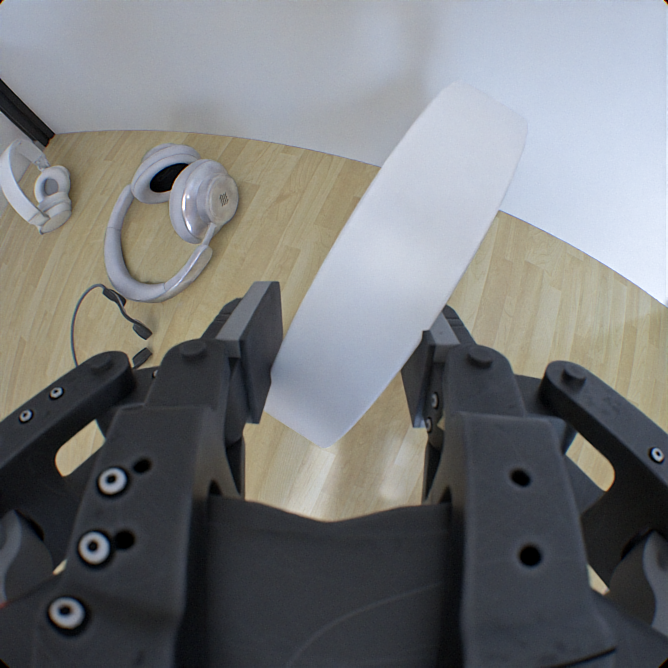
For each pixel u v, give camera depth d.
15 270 0.399
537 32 0.122
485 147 0.064
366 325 0.070
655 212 0.196
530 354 0.308
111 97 0.335
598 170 0.206
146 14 0.179
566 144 0.204
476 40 0.156
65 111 0.378
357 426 0.310
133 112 0.372
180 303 0.350
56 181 0.381
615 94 0.128
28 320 0.373
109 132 0.435
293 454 0.310
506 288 0.324
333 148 0.359
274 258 0.350
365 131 0.311
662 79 0.083
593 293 0.314
